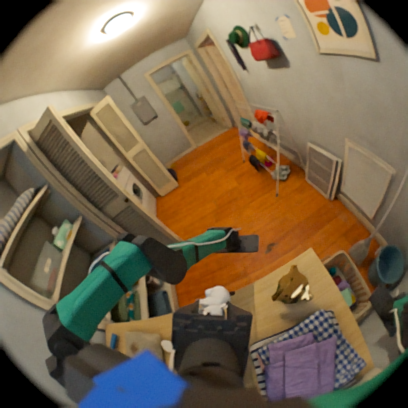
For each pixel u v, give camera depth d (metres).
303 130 1.328
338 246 1.041
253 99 1.879
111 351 0.064
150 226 1.407
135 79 2.314
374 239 0.837
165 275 0.252
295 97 1.103
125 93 2.435
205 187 2.480
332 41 0.343
